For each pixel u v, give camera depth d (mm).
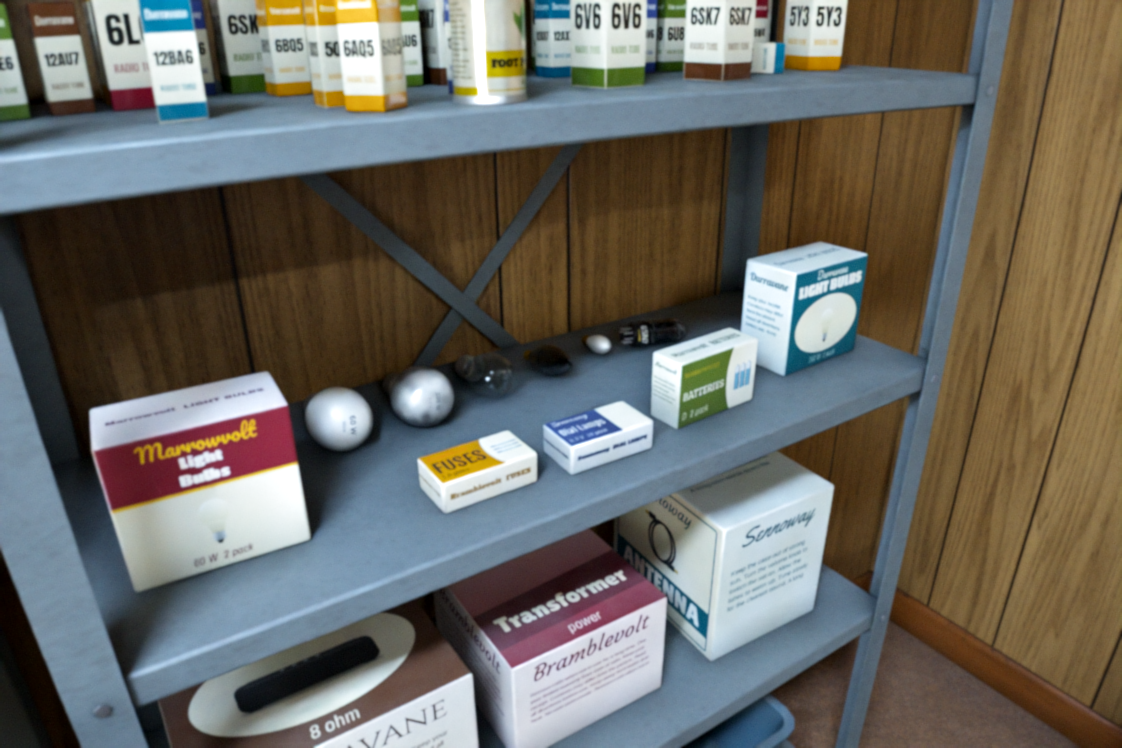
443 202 871
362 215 804
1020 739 1422
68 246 682
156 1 426
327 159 440
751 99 600
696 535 933
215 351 788
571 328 1034
